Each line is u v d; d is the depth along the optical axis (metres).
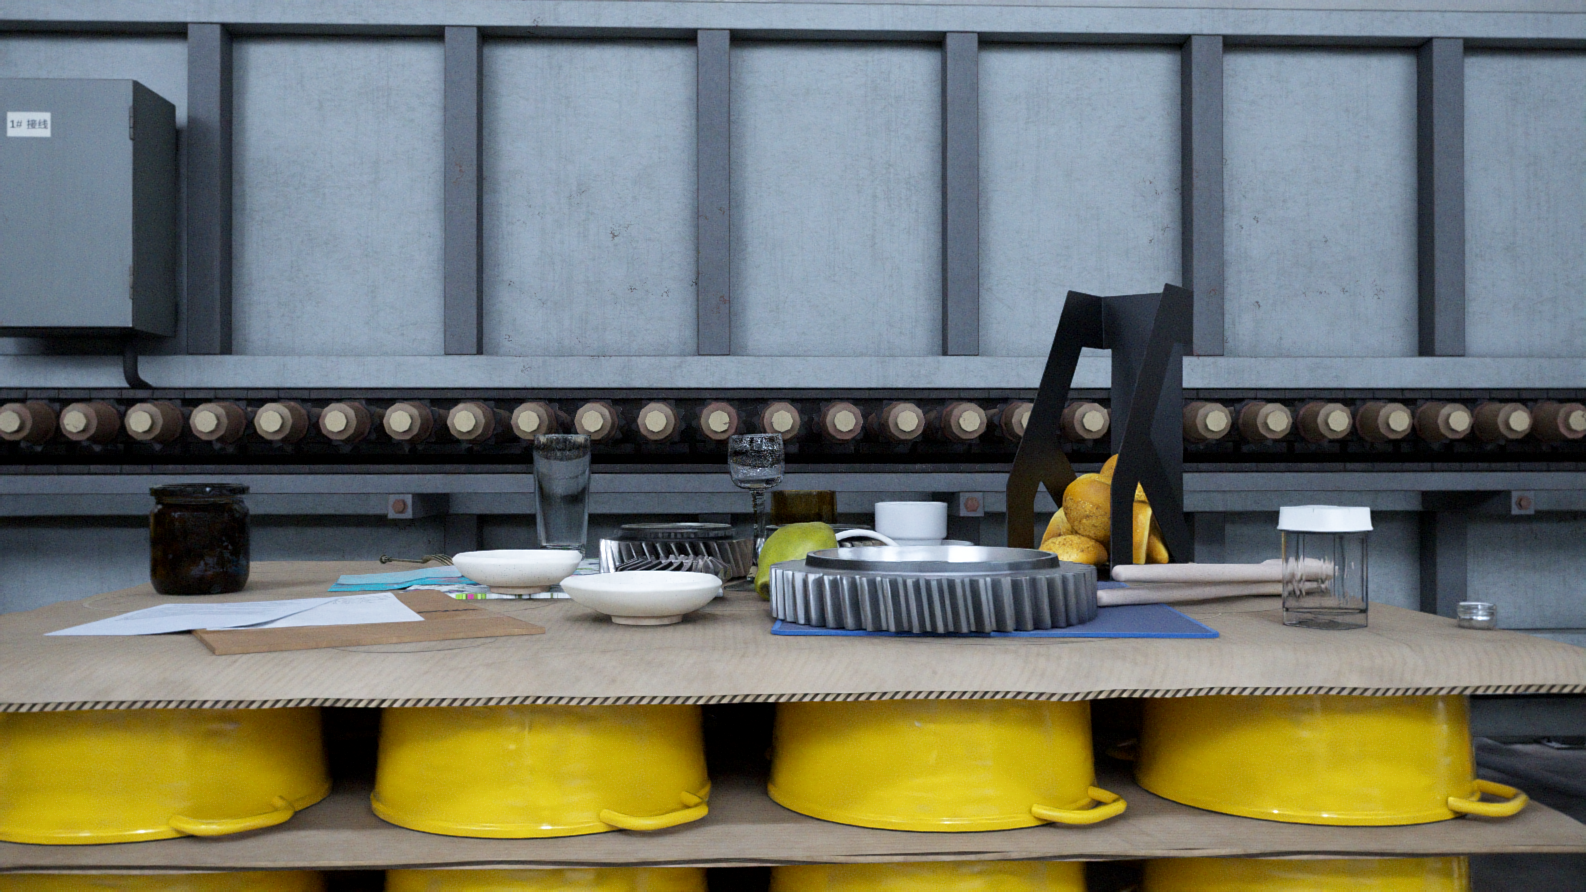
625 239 2.606
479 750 0.886
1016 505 1.454
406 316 2.587
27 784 0.873
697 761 0.966
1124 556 1.405
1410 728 0.915
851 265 2.625
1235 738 0.936
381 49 2.590
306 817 0.934
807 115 2.624
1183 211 2.640
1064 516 1.494
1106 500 1.412
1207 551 2.586
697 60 2.554
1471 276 2.677
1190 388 2.593
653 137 2.611
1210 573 1.143
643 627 1.011
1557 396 2.350
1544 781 2.625
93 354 2.500
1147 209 2.651
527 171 2.600
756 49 2.621
